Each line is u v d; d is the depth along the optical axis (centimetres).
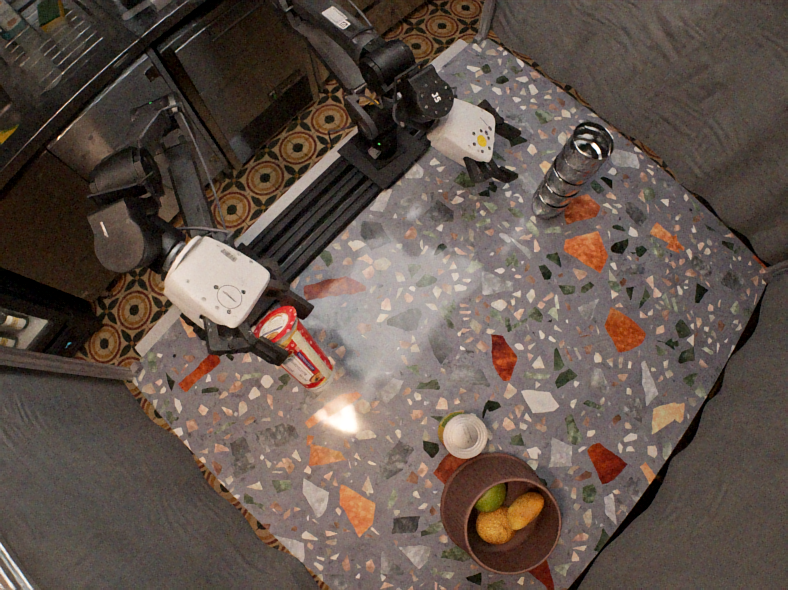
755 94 66.3
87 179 121.4
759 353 76.6
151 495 59.8
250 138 174.3
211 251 51.4
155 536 52.4
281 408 83.7
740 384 78.2
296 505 79.2
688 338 87.0
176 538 55.6
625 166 97.0
